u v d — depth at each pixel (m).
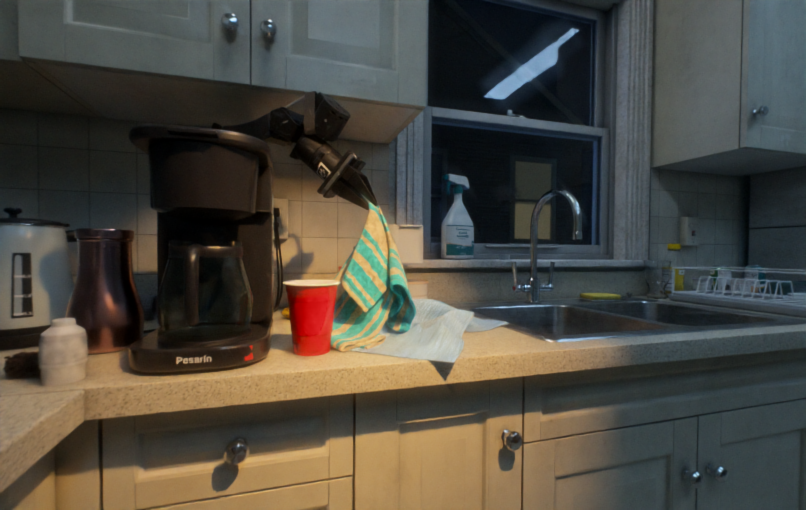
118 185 1.007
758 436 0.896
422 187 1.261
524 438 0.709
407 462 0.650
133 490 0.528
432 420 0.664
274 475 0.582
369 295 0.674
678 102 1.425
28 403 0.416
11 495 0.417
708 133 1.325
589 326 1.105
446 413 0.662
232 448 0.534
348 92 0.852
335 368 0.550
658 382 0.807
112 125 1.000
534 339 0.740
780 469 0.921
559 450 0.733
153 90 0.821
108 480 0.519
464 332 0.800
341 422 0.610
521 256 1.433
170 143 0.517
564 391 0.740
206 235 0.666
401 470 0.649
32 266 0.667
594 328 1.088
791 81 1.278
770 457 0.910
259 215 0.689
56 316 0.691
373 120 0.999
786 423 0.923
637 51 1.487
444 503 0.666
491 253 1.408
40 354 0.469
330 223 1.168
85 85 0.799
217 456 0.564
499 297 1.329
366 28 0.861
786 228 1.539
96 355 0.606
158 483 0.537
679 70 1.422
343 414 0.610
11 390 0.454
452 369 0.603
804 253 1.486
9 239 0.651
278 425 0.588
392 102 0.882
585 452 0.751
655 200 1.540
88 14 0.715
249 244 0.685
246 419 0.569
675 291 1.379
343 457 0.612
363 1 0.858
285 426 0.590
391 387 0.575
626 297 1.365
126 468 0.525
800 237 1.498
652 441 0.800
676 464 0.821
